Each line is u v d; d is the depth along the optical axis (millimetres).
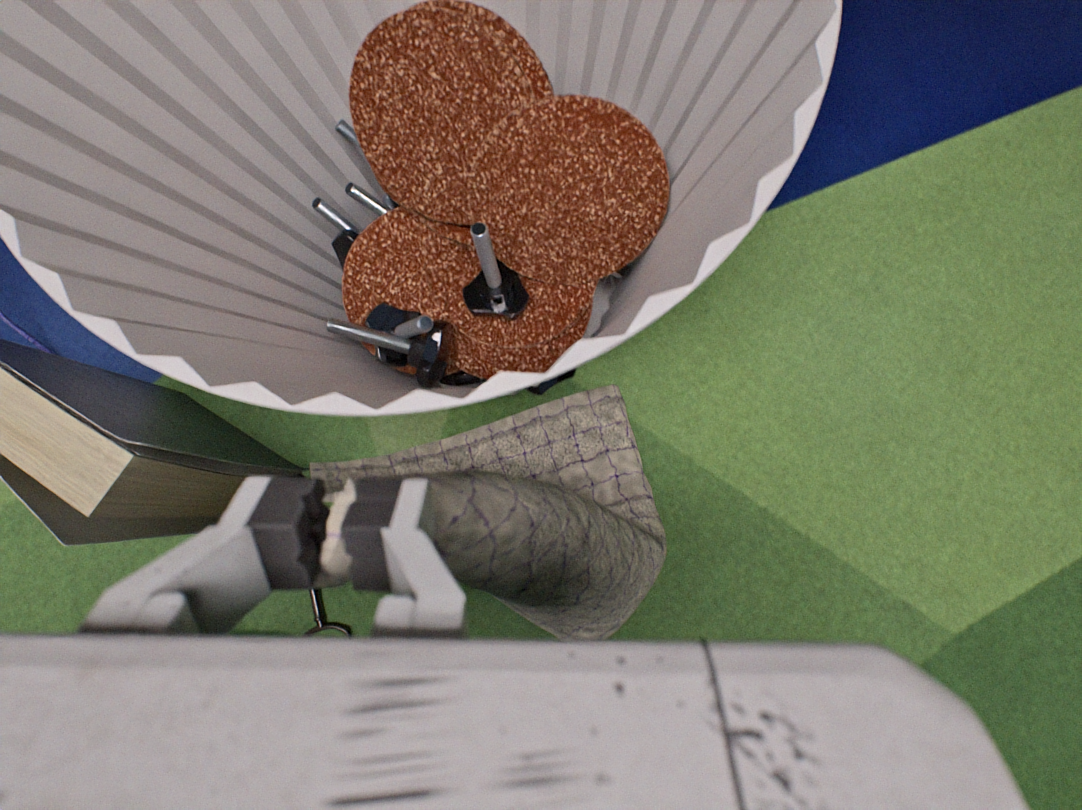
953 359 436
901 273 445
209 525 372
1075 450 424
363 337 350
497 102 298
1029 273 441
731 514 428
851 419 433
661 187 317
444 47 289
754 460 432
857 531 423
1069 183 449
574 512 263
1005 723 404
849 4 473
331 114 381
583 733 79
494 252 344
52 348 463
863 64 467
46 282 188
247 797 73
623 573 316
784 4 221
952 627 413
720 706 83
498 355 369
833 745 79
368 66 305
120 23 257
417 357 342
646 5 301
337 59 359
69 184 229
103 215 235
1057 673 407
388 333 357
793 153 185
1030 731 403
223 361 203
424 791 74
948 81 462
